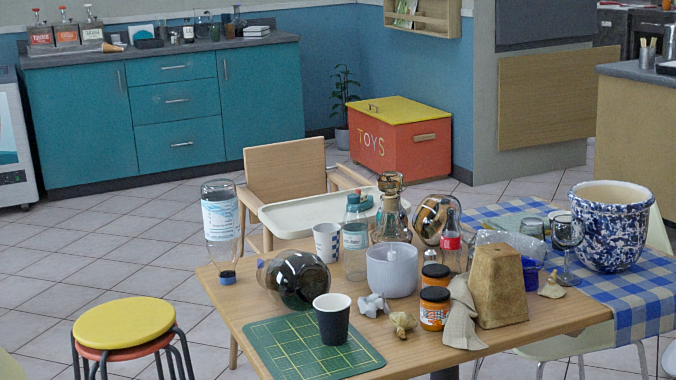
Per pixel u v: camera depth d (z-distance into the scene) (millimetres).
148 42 4961
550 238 2055
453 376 1944
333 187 2741
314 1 5786
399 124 4739
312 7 5806
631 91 3622
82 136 4874
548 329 1599
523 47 4684
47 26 4879
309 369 1487
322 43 5917
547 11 4651
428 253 1795
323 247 1960
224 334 3159
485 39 4565
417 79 5256
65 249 4158
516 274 1603
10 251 4171
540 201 2337
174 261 3922
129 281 3714
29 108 5198
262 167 2626
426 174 4907
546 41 4741
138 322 2254
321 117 6083
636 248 1778
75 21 5153
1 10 4969
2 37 5014
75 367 2347
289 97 5364
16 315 3424
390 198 1861
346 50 6013
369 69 5947
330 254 1967
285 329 1645
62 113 4787
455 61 4761
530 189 4716
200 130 5172
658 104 3482
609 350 2888
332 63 5996
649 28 5880
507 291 1603
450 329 1564
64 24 4917
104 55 4776
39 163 5320
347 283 1854
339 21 5924
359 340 1584
